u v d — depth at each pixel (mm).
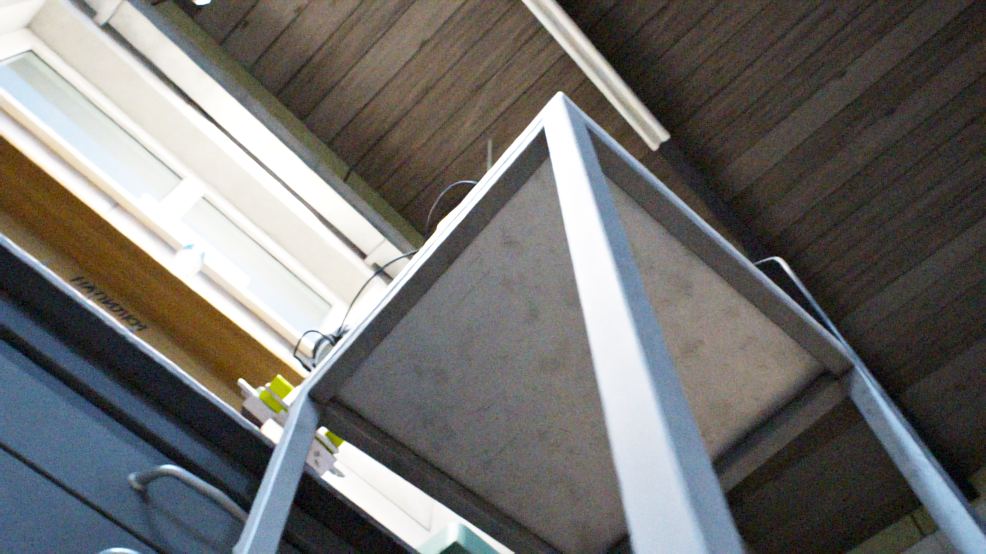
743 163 3718
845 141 3677
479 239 832
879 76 3552
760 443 918
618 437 323
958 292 4017
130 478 809
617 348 369
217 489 824
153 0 3258
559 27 3258
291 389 1172
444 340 884
